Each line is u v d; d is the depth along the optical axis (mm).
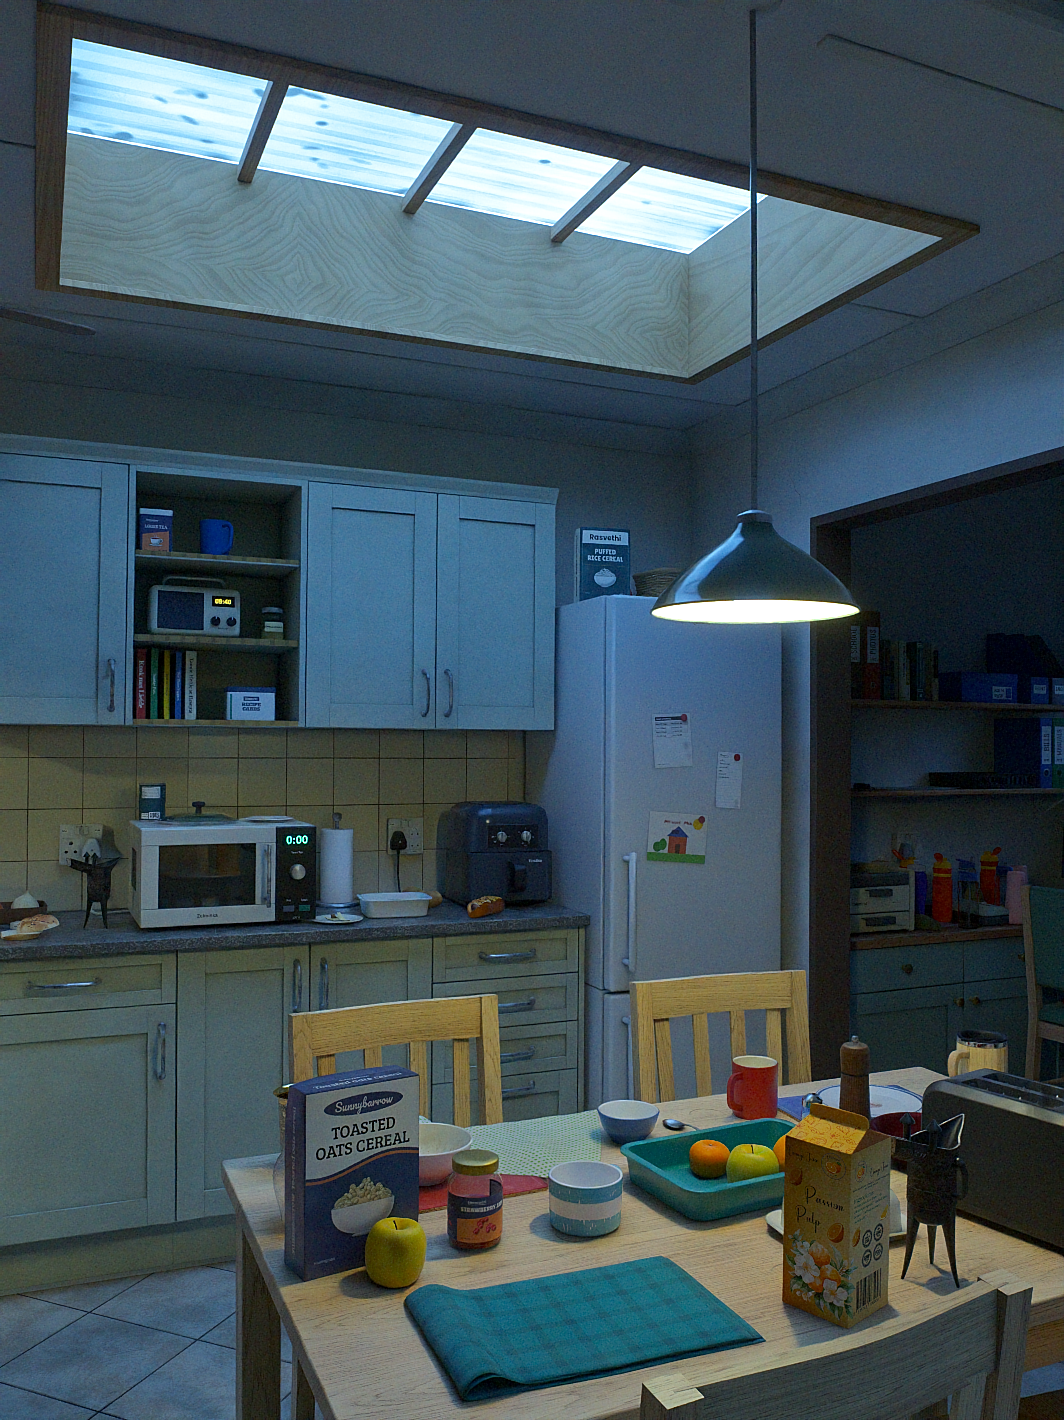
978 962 4156
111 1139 2927
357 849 3752
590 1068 3457
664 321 3494
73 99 2689
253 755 3623
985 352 2942
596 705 3455
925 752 4706
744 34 1829
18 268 2759
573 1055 3440
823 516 3542
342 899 3548
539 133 2103
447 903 3644
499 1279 1402
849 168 2259
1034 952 4035
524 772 3997
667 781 3430
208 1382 2492
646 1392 864
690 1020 3449
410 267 3175
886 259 2696
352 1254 1424
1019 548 4931
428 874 3847
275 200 3028
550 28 1819
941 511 4760
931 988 4068
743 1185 1582
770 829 3573
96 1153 2912
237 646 3372
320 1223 1401
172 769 3525
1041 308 2769
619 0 1746
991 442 2922
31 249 2652
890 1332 949
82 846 3392
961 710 4787
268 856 3115
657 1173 1626
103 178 2857
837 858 3587
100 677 3142
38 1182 2857
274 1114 3093
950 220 2460
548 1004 3418
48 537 3101
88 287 2838
